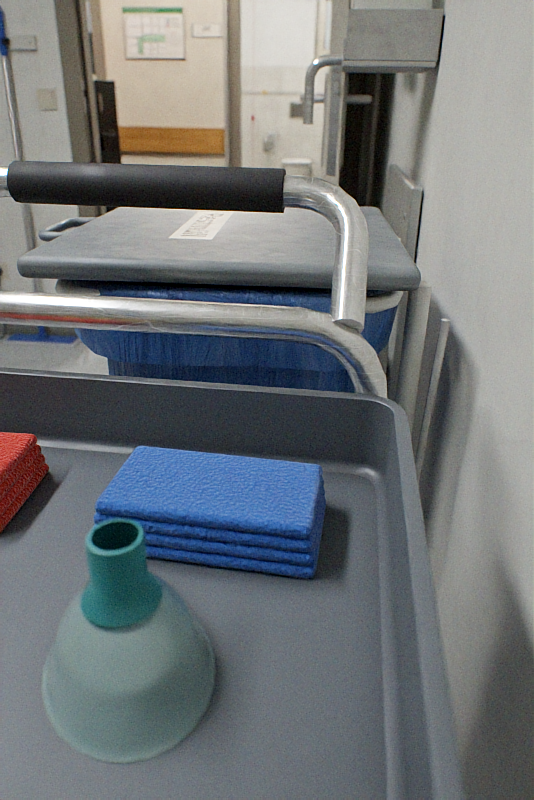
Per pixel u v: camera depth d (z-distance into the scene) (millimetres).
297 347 558
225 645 265
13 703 237
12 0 2348
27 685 245
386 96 1759
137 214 755
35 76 2456
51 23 2368
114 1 4180
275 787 209
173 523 306
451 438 631
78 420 411
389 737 226
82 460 401
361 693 244
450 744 170
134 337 565
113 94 3928
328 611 284
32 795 206
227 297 540
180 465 341
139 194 424
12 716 232
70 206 2668
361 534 336
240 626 274
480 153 579
